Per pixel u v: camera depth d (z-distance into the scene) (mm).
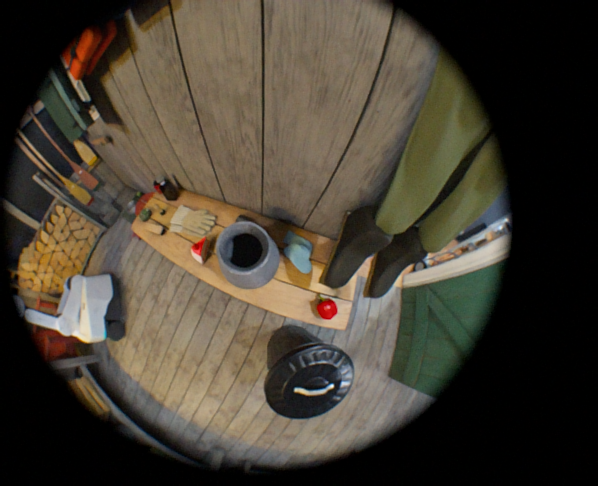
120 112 333
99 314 470
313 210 488
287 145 307
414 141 100
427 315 365
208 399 426
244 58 153
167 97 262
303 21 68
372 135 188
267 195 518
